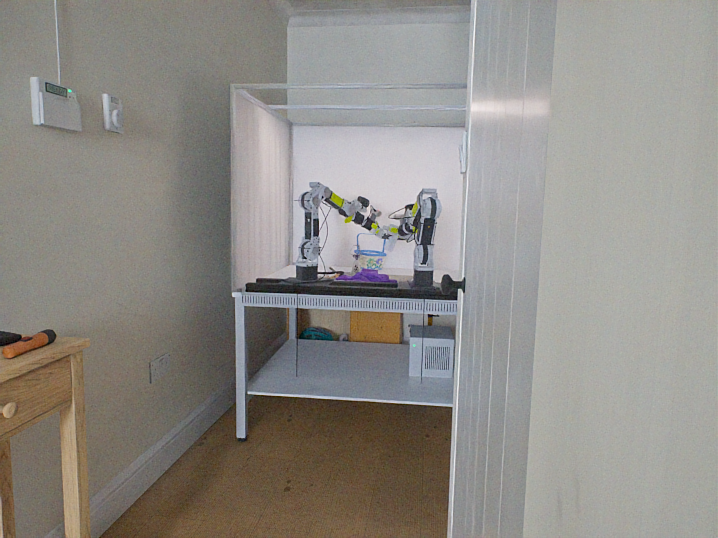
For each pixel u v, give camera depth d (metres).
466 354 0.901
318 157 3.291
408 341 3.827
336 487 2.055
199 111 2.376
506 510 0.414
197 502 1.936
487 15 0.748
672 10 0.147
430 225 2.253
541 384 0.295
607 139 0.198
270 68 3.356
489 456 0.533
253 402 2.904
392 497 1.994
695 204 0.130
